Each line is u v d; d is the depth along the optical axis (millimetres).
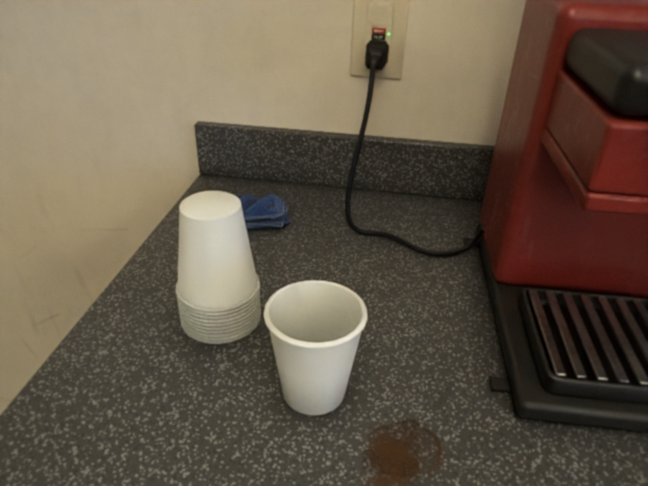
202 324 502
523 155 497
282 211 696
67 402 451
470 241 655
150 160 850
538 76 467
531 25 505
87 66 783
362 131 648
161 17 729
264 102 770
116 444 418
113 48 763
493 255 577
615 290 553
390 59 706
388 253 656
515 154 522
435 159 756
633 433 440
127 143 841
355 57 711
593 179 358
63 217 939
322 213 736
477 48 687
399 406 457
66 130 845
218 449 417
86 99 811
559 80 441
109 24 745
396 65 709
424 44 694
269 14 705
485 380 485
